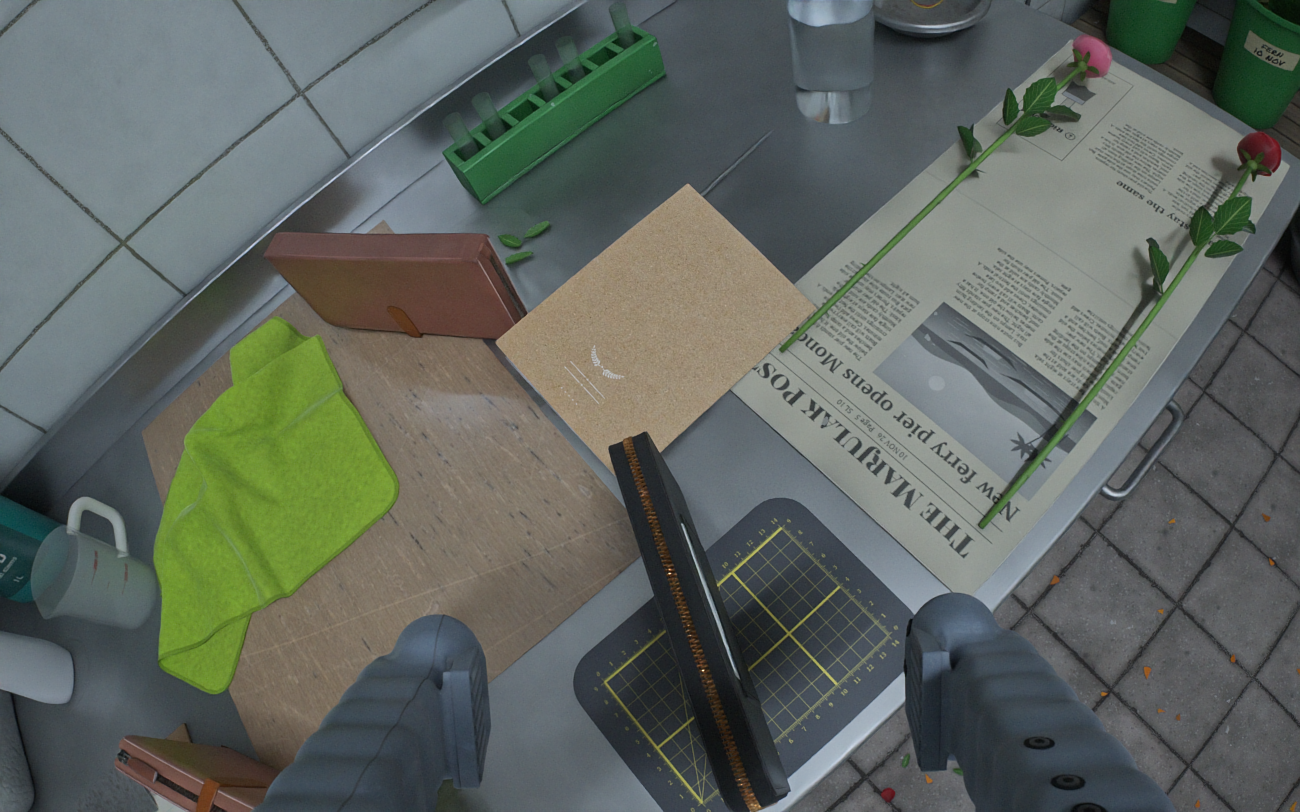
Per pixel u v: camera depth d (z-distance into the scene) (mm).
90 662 493
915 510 411
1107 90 527
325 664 449
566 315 484
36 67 381
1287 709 912
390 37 560
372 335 576
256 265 601
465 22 596
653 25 695
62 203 455
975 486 409
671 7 705
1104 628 1074
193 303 578
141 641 491
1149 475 1169
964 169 519
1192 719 961
